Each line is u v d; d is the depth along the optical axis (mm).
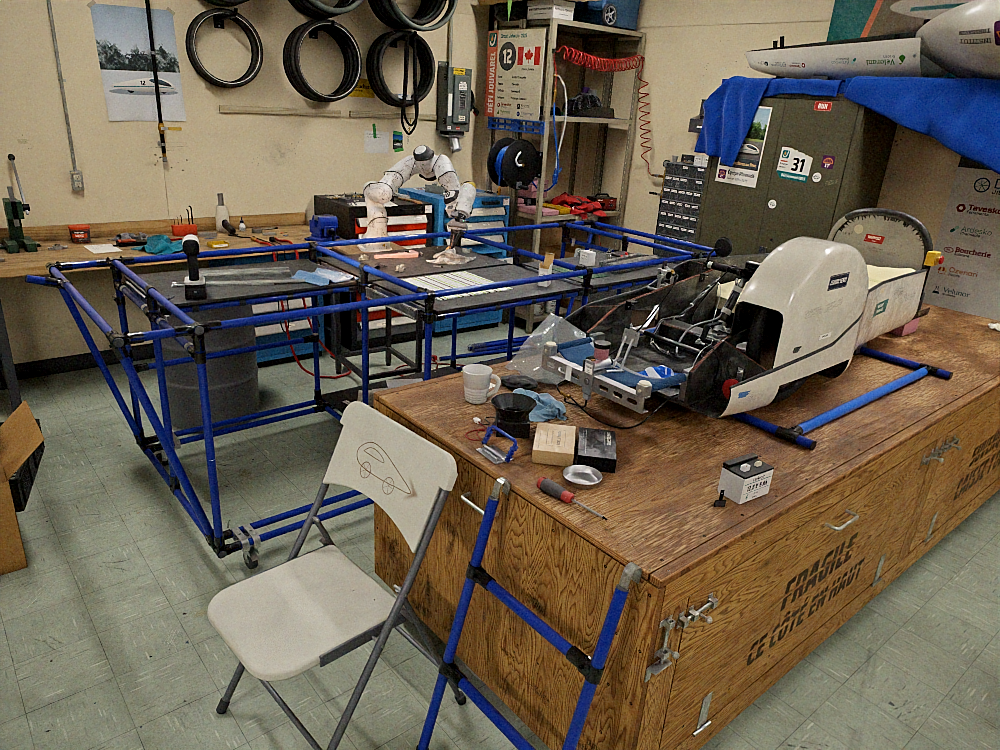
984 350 3043
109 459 3318
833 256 2005
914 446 2230
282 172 4690
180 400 3526
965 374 2731
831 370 2433
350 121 4878
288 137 4640
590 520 1613
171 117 4157
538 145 6025
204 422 2315
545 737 1849
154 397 3985
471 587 1778
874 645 2459
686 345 2326
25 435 2559
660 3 5135
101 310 4258
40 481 3105
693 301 2629
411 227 4813
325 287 3030
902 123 3589
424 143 5308
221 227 4421
